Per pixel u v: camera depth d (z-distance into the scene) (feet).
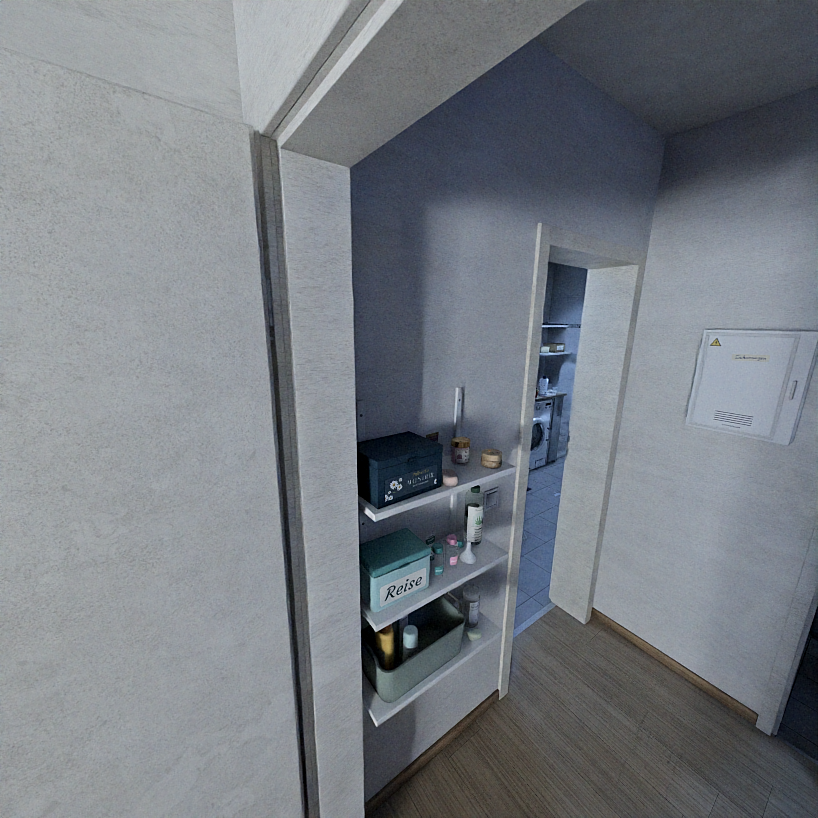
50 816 1.871
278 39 1.679
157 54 1.992
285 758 2.679
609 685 5.878
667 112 4.695
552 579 7.565
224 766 2.396
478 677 5.215
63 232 1.484
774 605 5.028
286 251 2.054
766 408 4.607
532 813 4.347
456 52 1.226
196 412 1.890
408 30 1.138
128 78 1.944
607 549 6.839
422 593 3.264
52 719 1.791
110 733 1.955
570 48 3.628
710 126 4.930
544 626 6.977
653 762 4.874
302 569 2.572
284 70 1.542
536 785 4.605
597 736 5.157
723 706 5.605
